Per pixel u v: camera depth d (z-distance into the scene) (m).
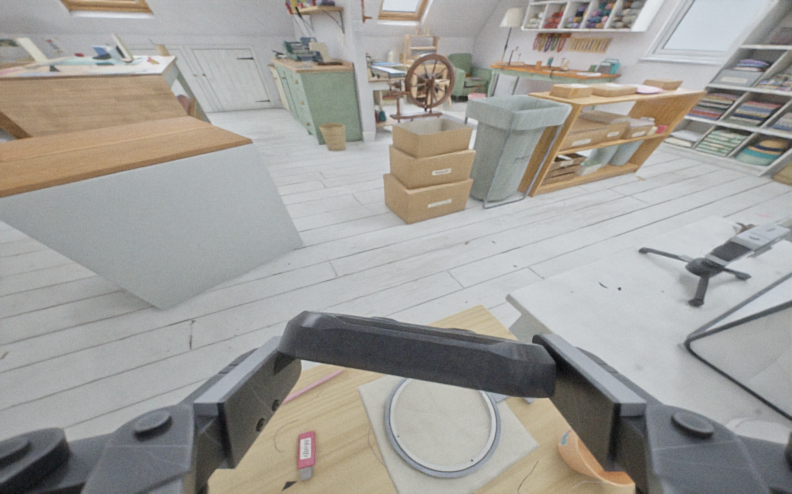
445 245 1.659
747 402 0.361
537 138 1.675
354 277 1.436
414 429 0.332
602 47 3.390
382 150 2.971
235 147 1.057
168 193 0.982
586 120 1.991
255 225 1.324
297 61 2.986
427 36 4.353
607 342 0.429
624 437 0.054
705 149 2.774
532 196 2.140
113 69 1.808
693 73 2.832
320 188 2.239
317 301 1.306
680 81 1.947
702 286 0.492
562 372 0.074
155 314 1.235
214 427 0.056
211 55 3.712
